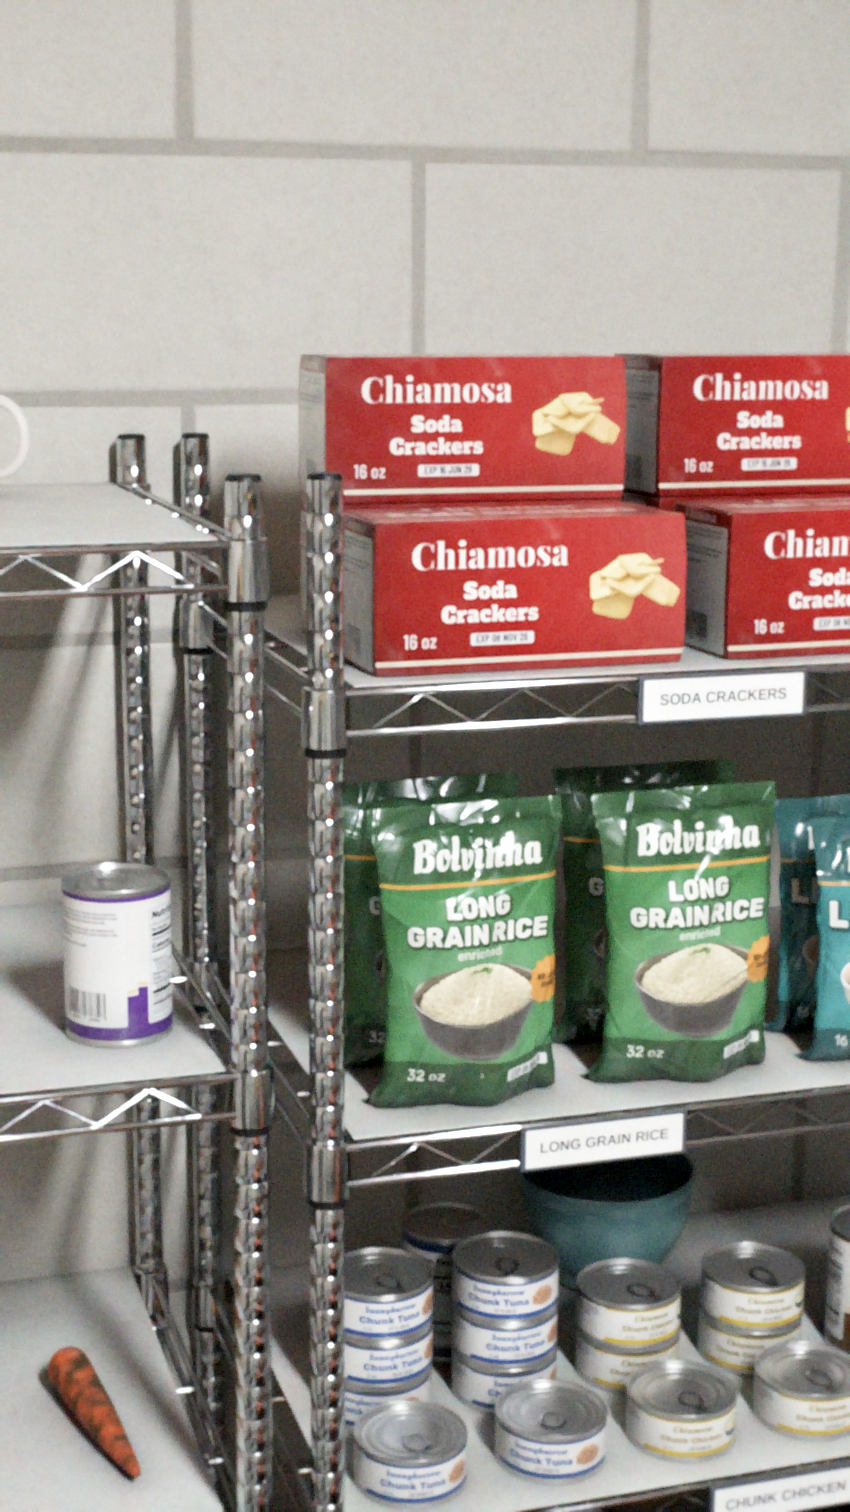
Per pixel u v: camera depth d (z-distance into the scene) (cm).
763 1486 158.8
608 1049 153.5
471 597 140.5
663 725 194.5
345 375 147.6
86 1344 174.3
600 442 153.3
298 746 184.7
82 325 171.7
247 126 172.1
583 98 179.8
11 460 172.4
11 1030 147.6
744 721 196.8
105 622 177.4
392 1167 196.1
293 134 173.3
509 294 181.6
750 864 152.4
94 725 178.9
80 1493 152.6
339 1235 144.6
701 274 186.3
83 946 143.1
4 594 128.7
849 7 184.9
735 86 183.4
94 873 147.8
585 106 180.0
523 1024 149.8
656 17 180.0
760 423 156.9
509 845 147.0
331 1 172.0
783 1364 168.2
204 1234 188.3
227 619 134.0
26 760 177.9
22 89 166.5
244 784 135.7
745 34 182.6
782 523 146.1
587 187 181.6
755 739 197.6
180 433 176.0
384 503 150.8
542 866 147.8
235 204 173.2
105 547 129.9
